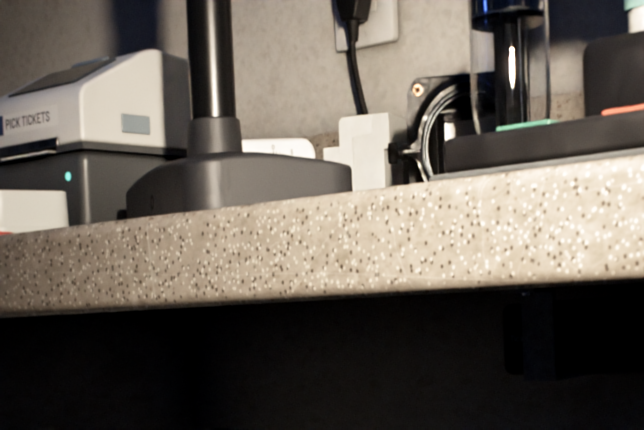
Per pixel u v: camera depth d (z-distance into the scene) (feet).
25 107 3.240
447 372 3.520
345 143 3.465
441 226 1.753
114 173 3.182
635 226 1.570
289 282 1.933
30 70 4.905
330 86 3.966
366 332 3.696
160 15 4.441
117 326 3.903
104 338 3.860
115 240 2.182
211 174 2.542
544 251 1.652
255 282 1.978
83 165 3.115
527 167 1.832
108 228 2.196
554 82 3.467
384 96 3.834
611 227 1.591
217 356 4.085
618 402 3.194
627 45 2.156
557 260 1.640
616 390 3.197
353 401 3.735
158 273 2.117
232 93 2.842
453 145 1.931
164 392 4.054
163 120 3.323
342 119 3.467
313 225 1.900
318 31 3.990
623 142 1.754
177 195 2.610
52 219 2.910
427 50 3.730
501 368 3.408
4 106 3.303
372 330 3.682
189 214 2.077
